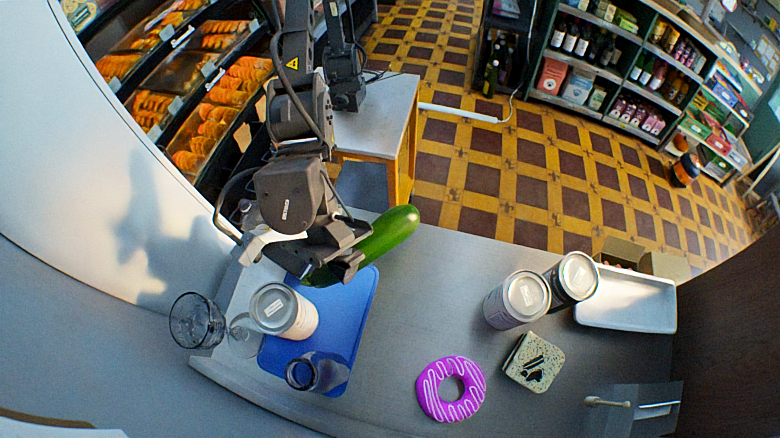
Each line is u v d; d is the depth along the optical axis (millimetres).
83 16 364
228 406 275
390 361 407
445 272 469
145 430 124
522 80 1792
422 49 2199
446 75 2010
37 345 91
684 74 1044
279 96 306
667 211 1401
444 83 1962
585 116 1803
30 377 56
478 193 1519
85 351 161
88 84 295
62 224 303
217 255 853
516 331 415
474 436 343
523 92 1887
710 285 315
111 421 102
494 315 384
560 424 332
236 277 860
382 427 359
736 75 1355
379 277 470
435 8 2648
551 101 1754
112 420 104
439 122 1772
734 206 1361
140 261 536
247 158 1220
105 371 160
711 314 290
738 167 1164
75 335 170
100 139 367
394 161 717
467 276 463
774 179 907
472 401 343
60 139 267
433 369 370
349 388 389
